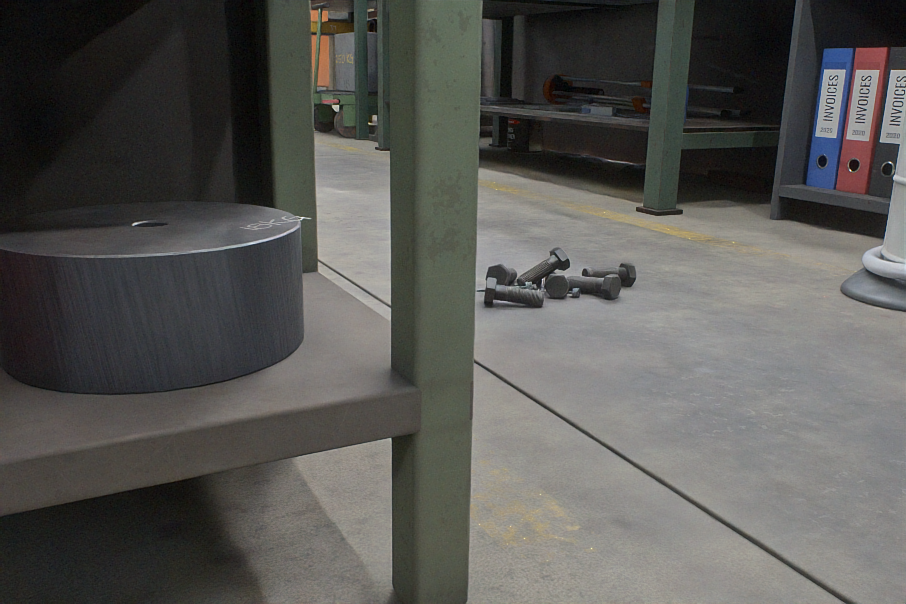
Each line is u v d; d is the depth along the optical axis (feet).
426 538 1.663
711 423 2.705
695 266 4.927
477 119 1.481
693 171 9.589
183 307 1.495
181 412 1.431
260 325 1.615
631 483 2.299
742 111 8.256
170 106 2.268
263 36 2.232
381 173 9.113
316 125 14.767
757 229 6.155
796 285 4.518
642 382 3.055
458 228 1.518
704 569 1.904
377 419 1.540
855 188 6.120
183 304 1.493
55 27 2.096
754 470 2.387
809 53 6.271
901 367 3.261
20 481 1.271
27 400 1.471
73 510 2.110
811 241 5.739
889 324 3.830
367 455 2.439
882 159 5.901
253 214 1.858
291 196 2.351
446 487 1.655
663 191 6.668
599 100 9.873
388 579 1.847
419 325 1.533
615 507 2.170
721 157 9.181
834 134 6.227
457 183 1.494
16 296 1.494
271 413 1.441
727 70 8.964
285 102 2.277
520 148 11.545
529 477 2.323
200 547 1.957
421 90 1.417
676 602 1.783
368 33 13.683
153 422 1.389
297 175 2.344
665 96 6.467
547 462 2.415
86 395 1.498
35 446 1.294
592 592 1.813
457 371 1.597
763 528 2.082
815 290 4.419
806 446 2.548
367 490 2.236
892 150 5.826
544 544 1.994
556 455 2.460
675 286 4.453
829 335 3.651
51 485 1.294
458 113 1.460
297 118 2.303
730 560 1.942
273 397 1.503
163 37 2.219
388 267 4.771
